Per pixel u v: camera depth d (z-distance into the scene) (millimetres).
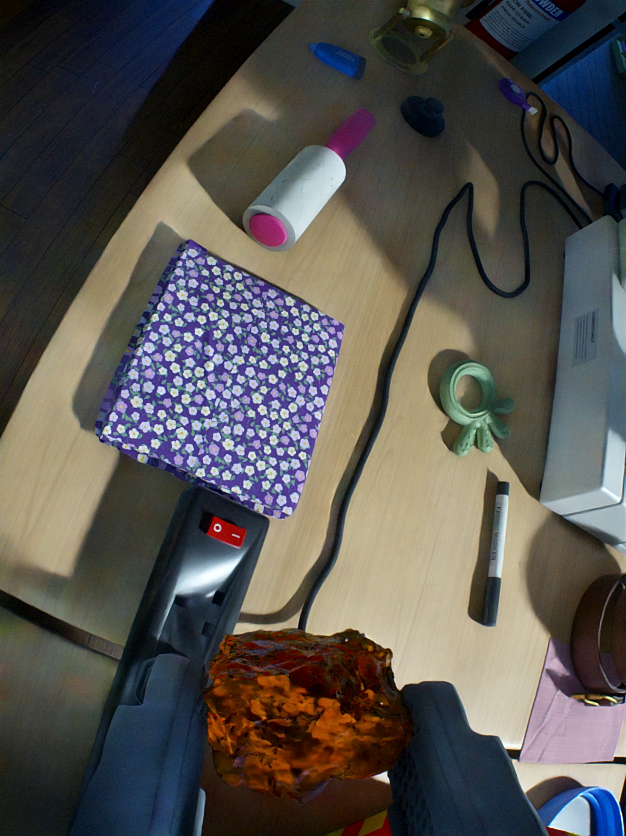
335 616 451
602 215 854
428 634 489
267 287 479
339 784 409
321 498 473
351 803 407
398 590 486
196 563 377
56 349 397
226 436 429
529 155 789
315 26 642
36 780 299
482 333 620
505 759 93
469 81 779
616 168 971
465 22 1333
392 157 629
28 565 349
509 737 503
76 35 1309
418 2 628
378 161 616
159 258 457
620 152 2857
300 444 457
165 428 407
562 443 596
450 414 555
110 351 418
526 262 693
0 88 1159
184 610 364
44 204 1169
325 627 445
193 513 386
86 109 1276
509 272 676
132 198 1285
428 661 482
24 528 355
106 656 359
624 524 574
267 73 574
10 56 1190
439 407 561
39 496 366
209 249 482
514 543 566
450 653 495
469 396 585
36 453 372
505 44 1210
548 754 522
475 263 647
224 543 391
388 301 564
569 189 826
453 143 699
